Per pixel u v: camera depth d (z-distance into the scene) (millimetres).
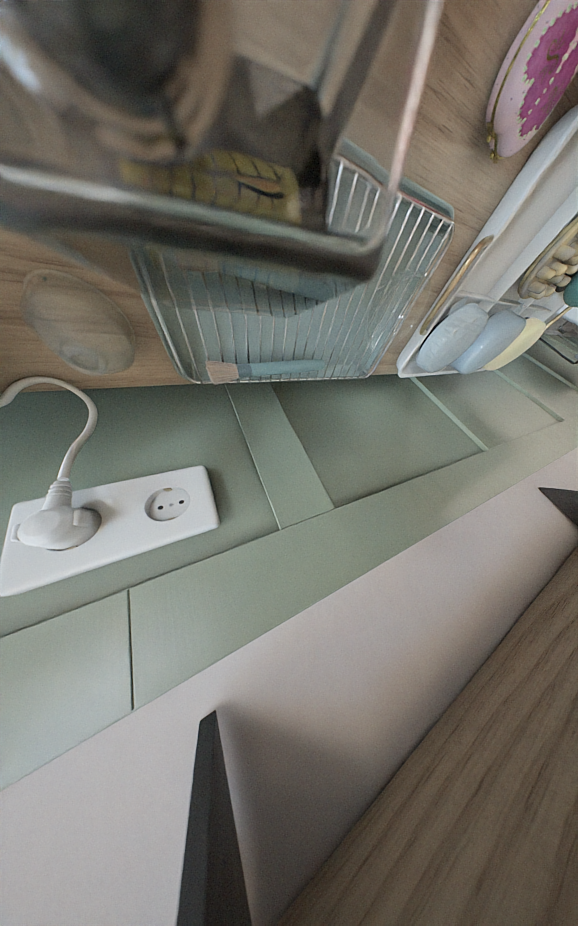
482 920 77
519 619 204
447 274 227
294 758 125
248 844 106
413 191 141
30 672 113
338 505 230
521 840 89
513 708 136
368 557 196
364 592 187
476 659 179
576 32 104
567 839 85
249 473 224
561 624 180
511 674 157
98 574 149
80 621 127
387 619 179
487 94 126
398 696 153
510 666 163
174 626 137
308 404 315
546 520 304
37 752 100
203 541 177
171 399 254
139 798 105
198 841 83
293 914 95
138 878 95
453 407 409
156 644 130
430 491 264
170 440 223
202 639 137
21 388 165
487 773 113
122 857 96
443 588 207
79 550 138
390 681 156
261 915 97
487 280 253
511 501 308
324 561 184
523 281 255
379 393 385
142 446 211
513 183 170
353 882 97
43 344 150
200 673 134
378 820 113
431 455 321
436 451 330
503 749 119
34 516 126
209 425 247
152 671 124
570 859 81
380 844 104
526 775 106
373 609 181
